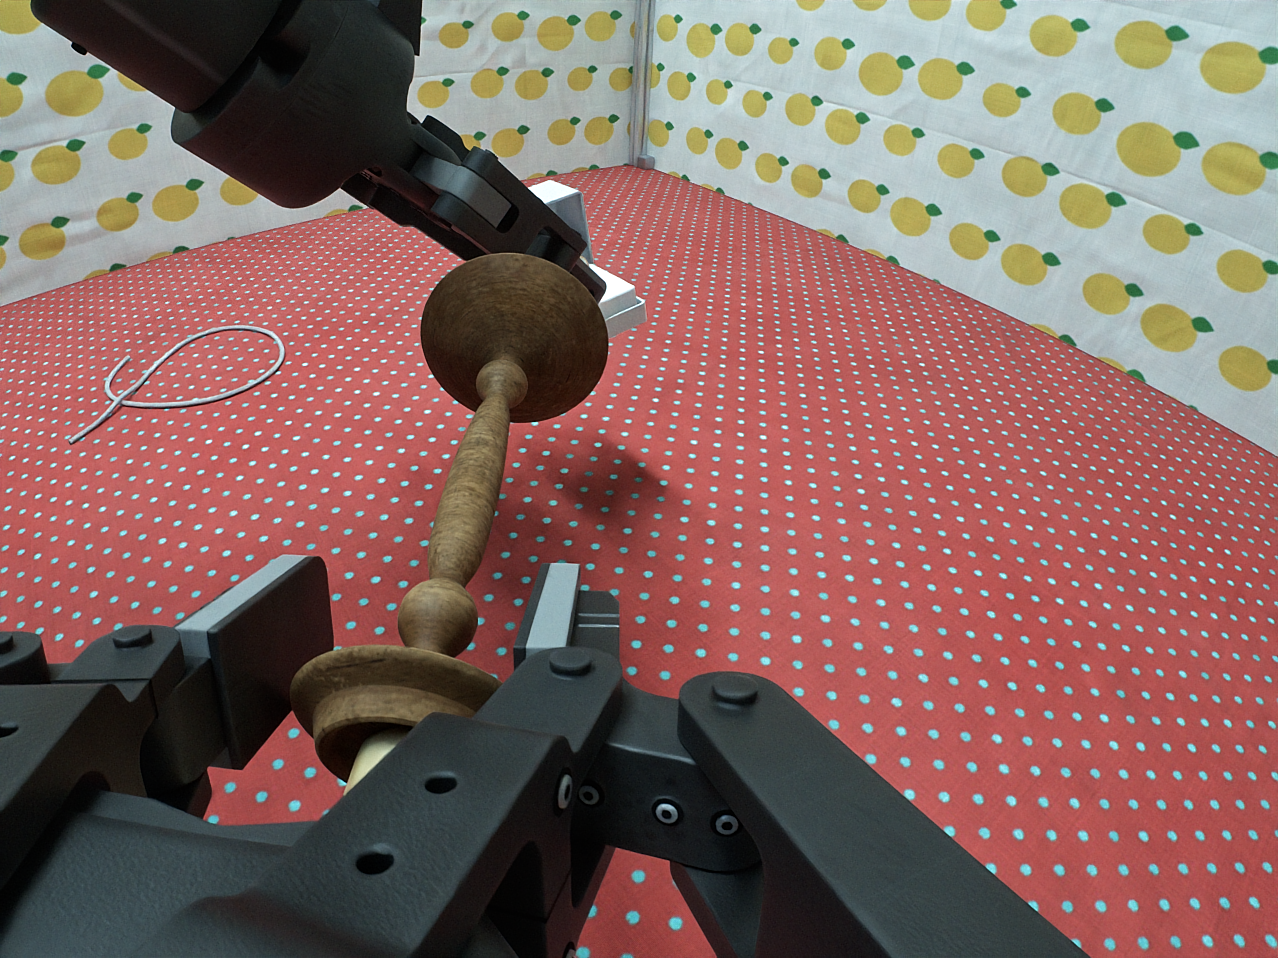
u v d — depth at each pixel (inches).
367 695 3.71
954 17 21.81
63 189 22.04
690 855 2.80
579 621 4.07
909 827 2.01
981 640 12.47
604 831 2.92
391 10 7.83
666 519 14.76
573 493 15.27
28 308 22.25
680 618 12.64
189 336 20.41
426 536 13.94
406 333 20.87
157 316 21.56
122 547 13.03
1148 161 18.73
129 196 23.90
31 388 17.75
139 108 22.38
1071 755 10.50
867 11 24.38
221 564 12.91
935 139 24.52
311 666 3.80
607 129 36.61
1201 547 14.84
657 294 23.97
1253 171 16.31
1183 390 20.47
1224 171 16.98
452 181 7.81
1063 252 22.28
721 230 29.98
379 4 7.68
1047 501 15.95
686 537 14.35
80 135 21.46
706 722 2.65
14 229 21.51
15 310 22.14
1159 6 16.47
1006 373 21.07
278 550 13.34
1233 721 10.91
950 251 25.93
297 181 7.76
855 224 29.08
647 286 24.49
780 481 15.99
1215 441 18.84
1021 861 9.09
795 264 27.19
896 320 23.58
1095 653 12.25
